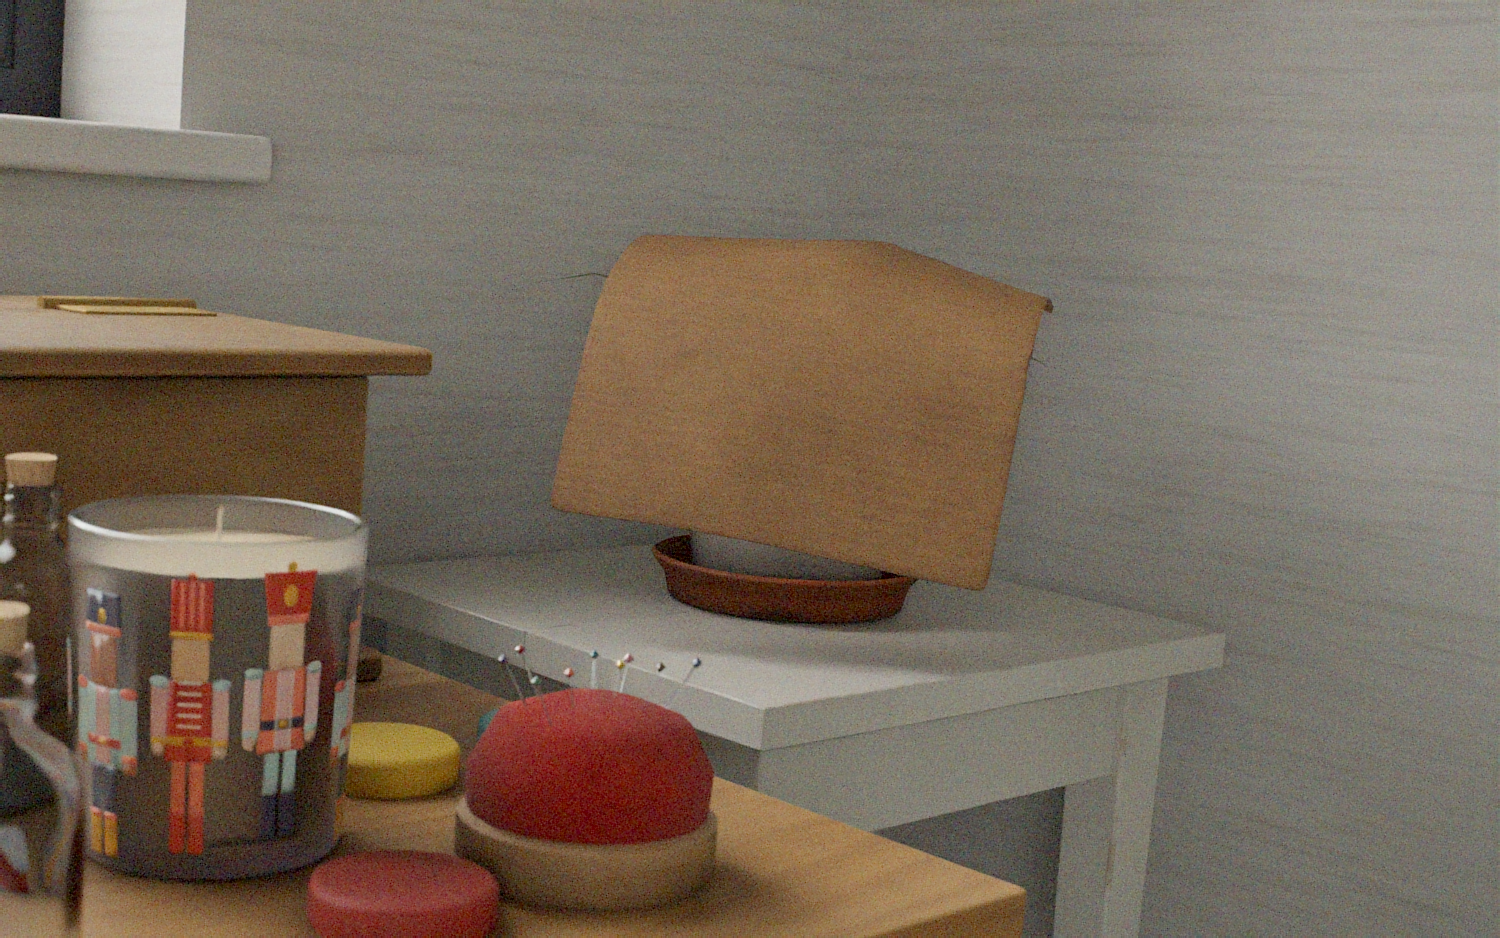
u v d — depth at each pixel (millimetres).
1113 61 1225
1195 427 1193
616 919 549
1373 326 1109
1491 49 1054
